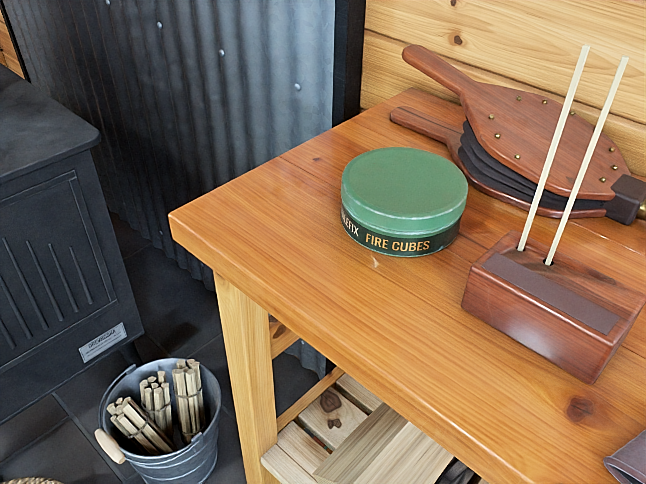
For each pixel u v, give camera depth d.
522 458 0.386
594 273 0.452
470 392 0.426
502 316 0.459
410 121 0.723
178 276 1.790
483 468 0.404
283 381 1.494
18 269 1.050
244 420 0.832
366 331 0.470
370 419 0.814
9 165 0.939
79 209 1.086
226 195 0.613
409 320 0.480
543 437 0.398
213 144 1.242
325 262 0.534
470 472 0.779
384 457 0.726
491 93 0.651
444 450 0.772
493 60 0.723
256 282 0.517
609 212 0.585
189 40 1.128
